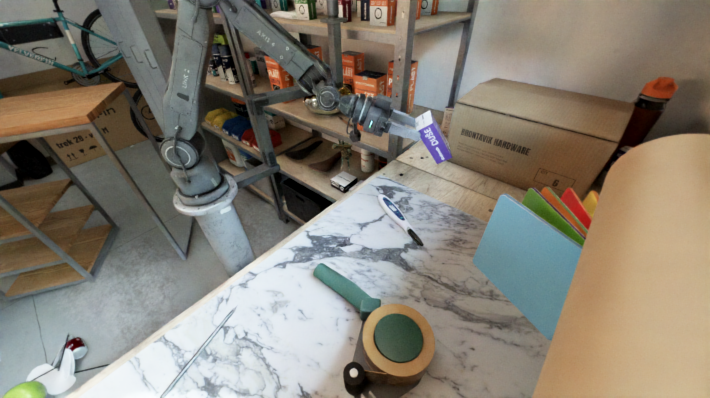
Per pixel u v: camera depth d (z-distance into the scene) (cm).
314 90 61.9
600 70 79.3
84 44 235.3
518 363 43.1
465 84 107.2
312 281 56.4
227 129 201.5
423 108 121.9
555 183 69.0
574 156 63.2
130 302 155.5
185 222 204.9
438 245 62.1
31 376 125.8
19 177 256.9
